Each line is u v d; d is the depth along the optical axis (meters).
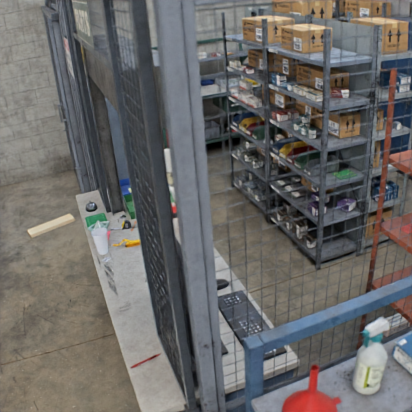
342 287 3.653
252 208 4.943
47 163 6.174
